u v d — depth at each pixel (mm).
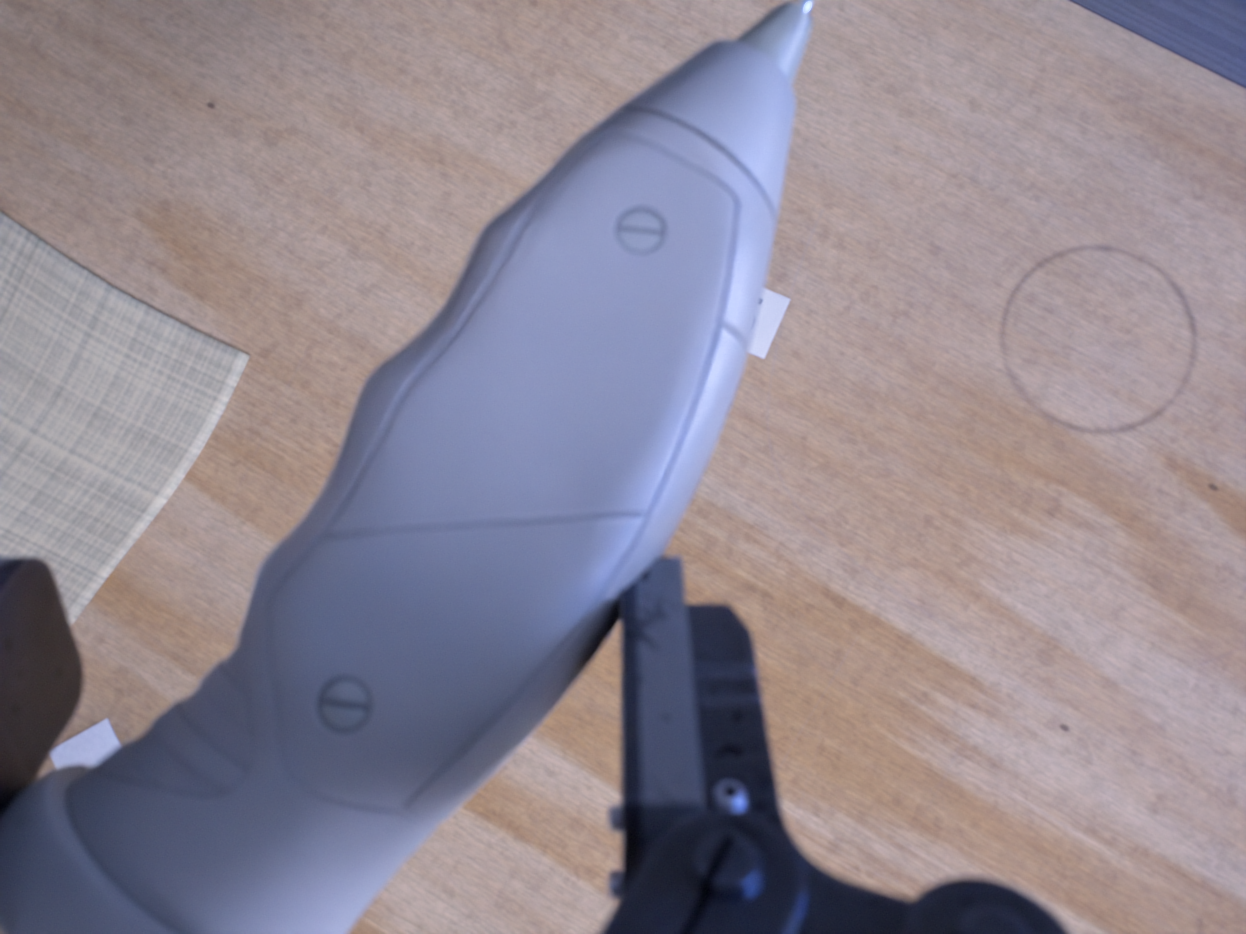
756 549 342
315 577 105
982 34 356
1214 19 1271
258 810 103
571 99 361
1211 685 330
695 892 77
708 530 344
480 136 362
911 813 331
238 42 370
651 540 110
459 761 104
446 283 357
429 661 104
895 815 331
